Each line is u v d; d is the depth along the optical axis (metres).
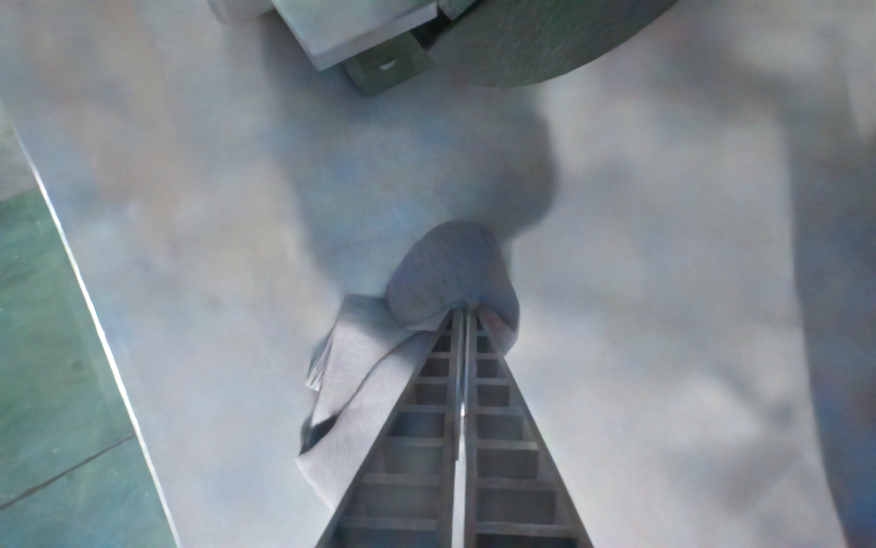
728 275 0.252
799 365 0.235
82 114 0.294
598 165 0.275
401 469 0.156
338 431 0.219
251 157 0.282
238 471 0.224
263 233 0.265
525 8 0.169
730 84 0.292
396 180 0.275
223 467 0.225
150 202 0.273
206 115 0.293
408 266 0.237
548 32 0.187
